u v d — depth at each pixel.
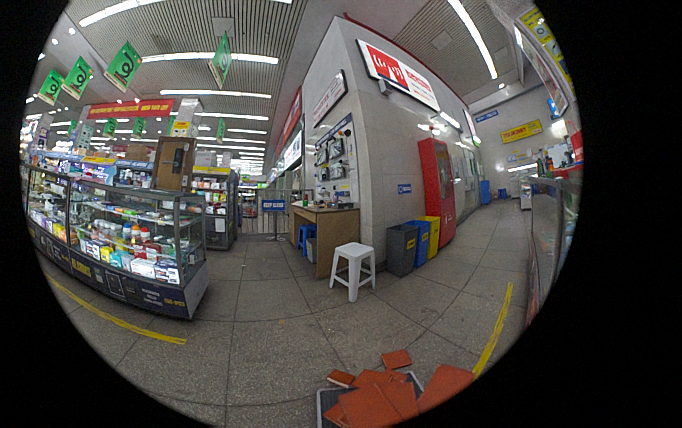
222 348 0.375
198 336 0.404
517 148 2.268
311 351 0.431
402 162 1.749
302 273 1.429
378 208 1.467
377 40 2.559
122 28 1.321
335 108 2.408
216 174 2.100
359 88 1.816
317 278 1.295
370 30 2.417
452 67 2.946
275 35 2.944
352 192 1.797
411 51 2.951
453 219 1.572
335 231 1.475
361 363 0.306
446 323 0.349
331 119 2.546
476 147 3.781
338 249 1.190
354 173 1.791
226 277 1.188
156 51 2.502
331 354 0.399
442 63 2.967
